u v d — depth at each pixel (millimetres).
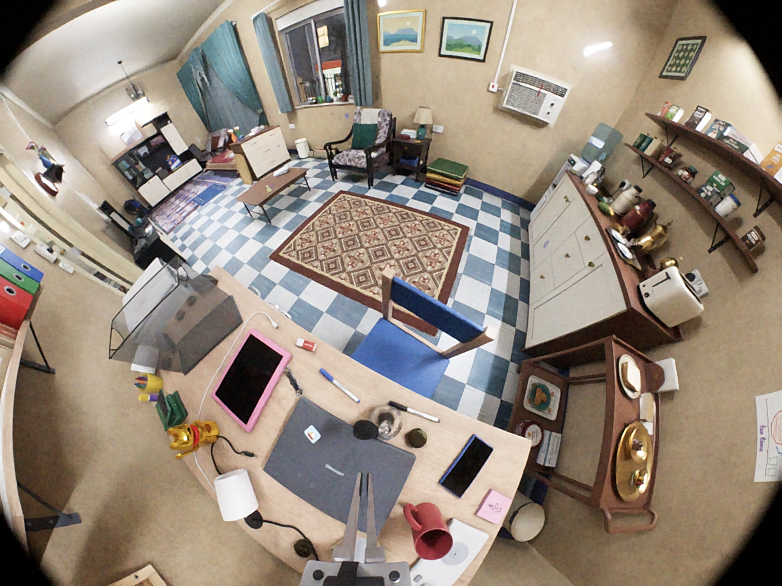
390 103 1814
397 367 726
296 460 313
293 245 1697
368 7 816
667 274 292
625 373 372
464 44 934
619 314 470
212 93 2156
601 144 782
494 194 2232
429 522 216
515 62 878
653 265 491
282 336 491
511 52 817
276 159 2650
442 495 289
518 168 1772
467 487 288
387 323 825
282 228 1848
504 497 263
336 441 341
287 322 514
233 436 341
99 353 264
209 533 155
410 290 505
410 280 1470
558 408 824
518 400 867
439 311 494
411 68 1346
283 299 1392
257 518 237
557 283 983
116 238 976
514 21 557
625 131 643
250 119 2652
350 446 336
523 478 719
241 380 405
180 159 2821
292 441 335
